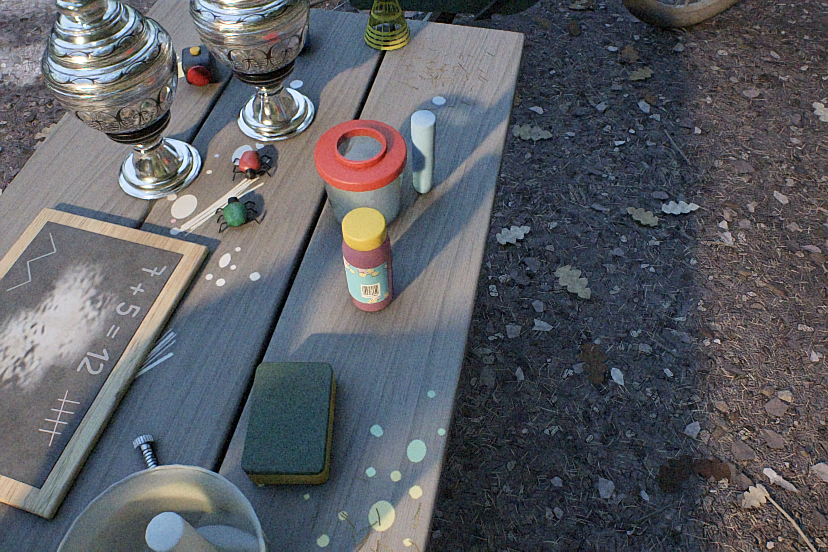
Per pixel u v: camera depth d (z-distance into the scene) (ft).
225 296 1.987
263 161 2.335
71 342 1.854
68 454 1.656
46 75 1.816
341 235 2.126
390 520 1.583
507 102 2.513
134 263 2.022
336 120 2.461
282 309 2.011
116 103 1.832
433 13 4.666
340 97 2.542
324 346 1.880
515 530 3.016
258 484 1.639
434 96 2.540
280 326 1.922
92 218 2.145
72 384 1.773
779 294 3.796
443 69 2.641
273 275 2.032
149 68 1.836
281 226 2.151
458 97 2.534
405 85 2.583
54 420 1.709
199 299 1.981
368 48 2.732
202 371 1.834
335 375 1.824
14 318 1.905
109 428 1.734
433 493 1.625
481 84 2.581
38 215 2.153
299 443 1.595
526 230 4.105
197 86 2.600
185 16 2.906
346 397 1.783
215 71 2.551
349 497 1.620
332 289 1.999
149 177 2.226
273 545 1.553
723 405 3.367
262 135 2.393
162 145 2.207
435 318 1.931
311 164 2.322
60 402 1.741
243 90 2.578
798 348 3.568
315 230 2.143
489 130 2.418
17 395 1.754
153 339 1.871
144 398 1.786
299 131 2.411
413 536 1.562
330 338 1.895
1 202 2.238
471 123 2.443
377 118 2.467
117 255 2.042
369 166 1.935
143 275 1.994
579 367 3.523
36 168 2.336
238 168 2.316
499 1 4.467
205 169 2.316
